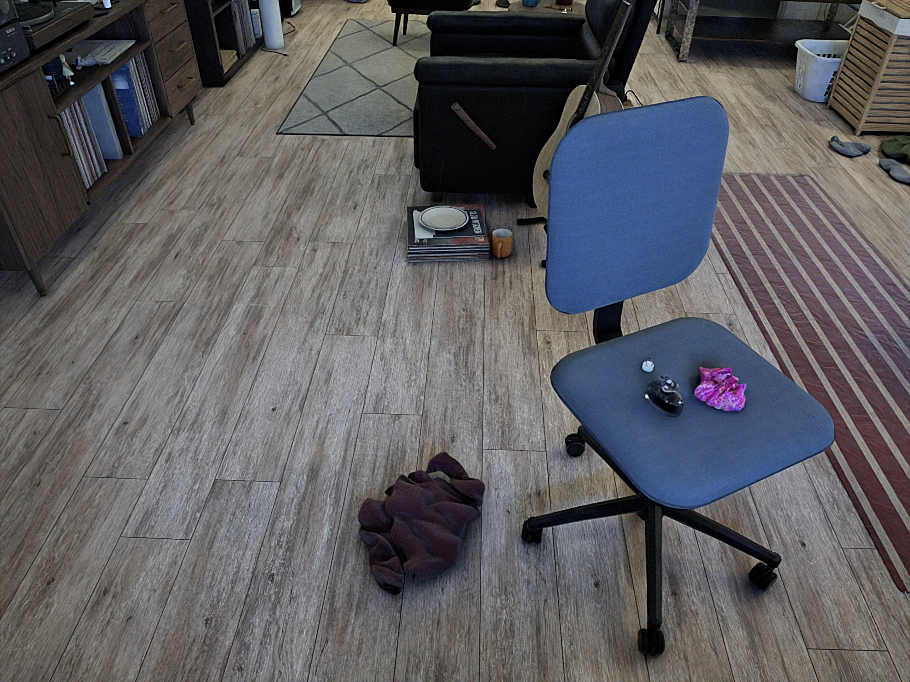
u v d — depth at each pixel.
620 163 1.277
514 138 2.761
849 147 3.471
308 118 3.758
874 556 1.649
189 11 3.889
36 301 2.422
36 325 2.314
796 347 2.262
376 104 3.933
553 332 2.317
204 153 3.405
